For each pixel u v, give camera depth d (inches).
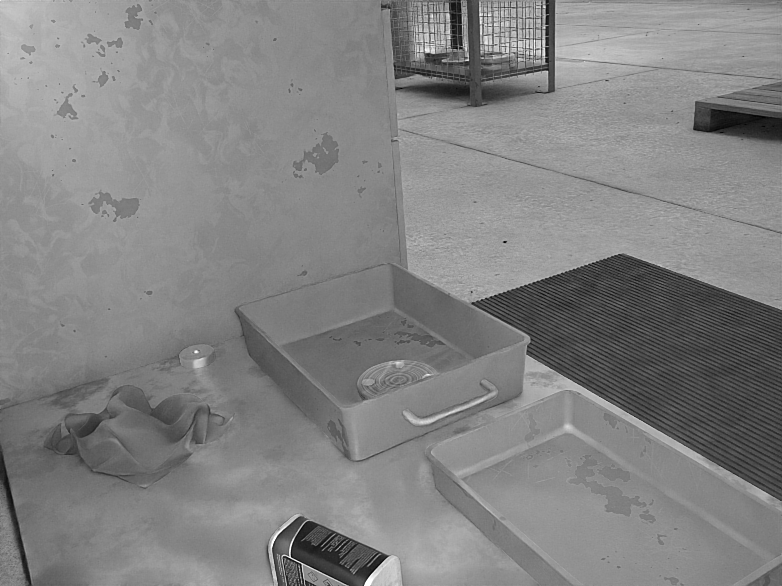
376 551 25.67
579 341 58.81
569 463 33.51
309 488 33.53
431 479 33.46
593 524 29.93
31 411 41.35
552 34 152.32
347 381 41.39
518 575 28.03
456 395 36.56
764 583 25.40
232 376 43.18
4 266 39.83
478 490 32.31
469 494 29.39
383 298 48.95
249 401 40.58
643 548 28.58
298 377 37.73
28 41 37.29
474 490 32.33
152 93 40.90
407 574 28.48
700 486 29.89
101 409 40.98
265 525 31.55
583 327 60.86
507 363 37.58
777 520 27.19
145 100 40.83
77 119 39.44
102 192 41.16
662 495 31.17
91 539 31.59
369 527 30.96
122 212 42.01
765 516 27.59
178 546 30.80
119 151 40.95
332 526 31.19
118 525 32.26
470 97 148.86
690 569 27.48
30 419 40.60
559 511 30.75
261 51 43.15
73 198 40.51
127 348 44.51
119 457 34.98
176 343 45.94
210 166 43.69
